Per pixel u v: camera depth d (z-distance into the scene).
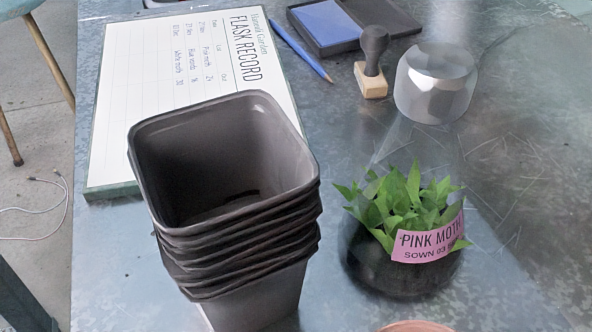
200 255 0.249
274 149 0.306
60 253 1.465
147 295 0.375
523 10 0.657
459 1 0.679
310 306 0.365
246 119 0.311
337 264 0.390
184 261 0.247
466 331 0.349
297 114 0.499
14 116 1.919
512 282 0.375
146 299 0.373
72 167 1.715
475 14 0.653
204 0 0.697
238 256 0.259
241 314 0.319
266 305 0.327
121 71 0.559
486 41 0.607
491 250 0.395
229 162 0.327
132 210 0.434
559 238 0.402
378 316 0.358
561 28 0.624
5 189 1.651
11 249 1.480
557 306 0.360
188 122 0.297
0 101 1.987
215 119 0.302
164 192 0.311
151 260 0.397
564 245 0.397
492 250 0.395
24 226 1.539
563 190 0.437
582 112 0.510
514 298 0.366
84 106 0.538
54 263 1.441
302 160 0.271
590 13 0.615
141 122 0.285
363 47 0.504
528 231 0.407
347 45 0.591
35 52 2.234
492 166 0.460
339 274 0.384
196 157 0.313
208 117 0.300
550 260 0.387
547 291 0.369
